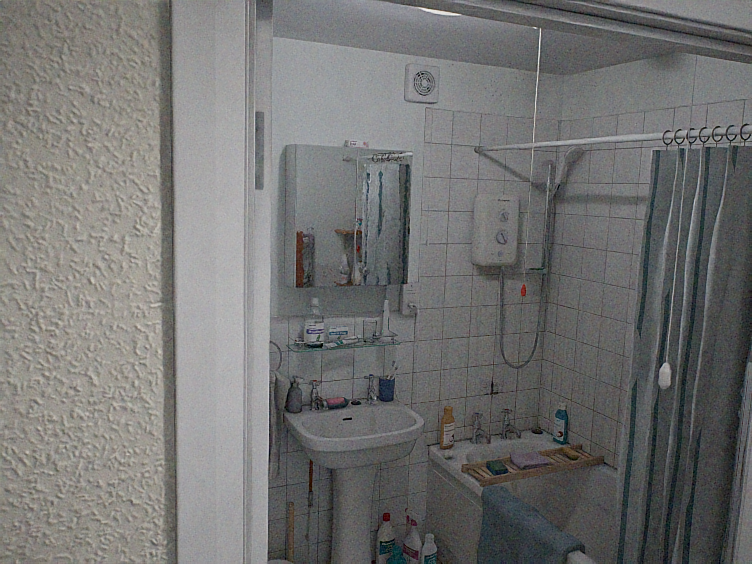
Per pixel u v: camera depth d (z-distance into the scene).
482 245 3.045
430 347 3.113
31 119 0.467
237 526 0.567
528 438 3.320
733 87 2.397
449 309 3.128
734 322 1.867
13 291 0.478
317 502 2.972
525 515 2.495
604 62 2.868
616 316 2.955
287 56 2.626
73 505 0.517
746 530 1.053
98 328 0.506
